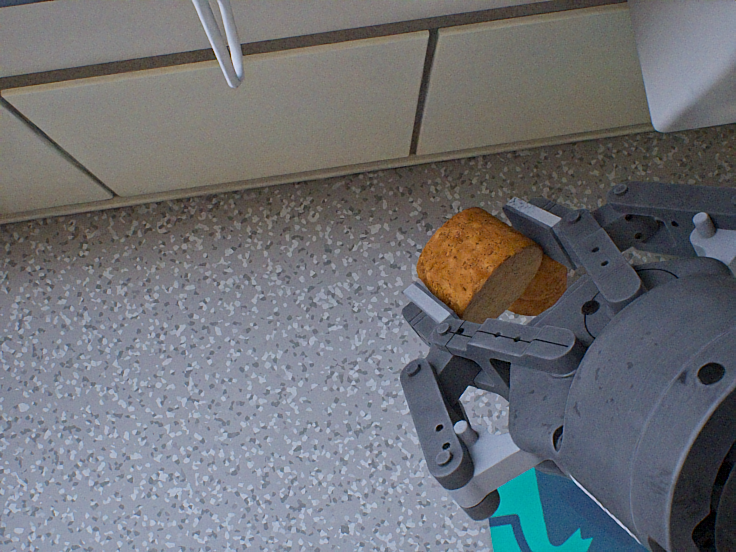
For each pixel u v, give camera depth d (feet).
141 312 1.452
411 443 1.421
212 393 1.433
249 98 1.103
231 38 0.689
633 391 0.710
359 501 1.408
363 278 1.460
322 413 1.428
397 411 1.429
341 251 1.467
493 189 1.481
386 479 1.413
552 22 1.005
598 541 1.394
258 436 1.423
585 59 1.139
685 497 0.665
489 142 1.457
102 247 1.468
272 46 0.991
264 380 1.436
